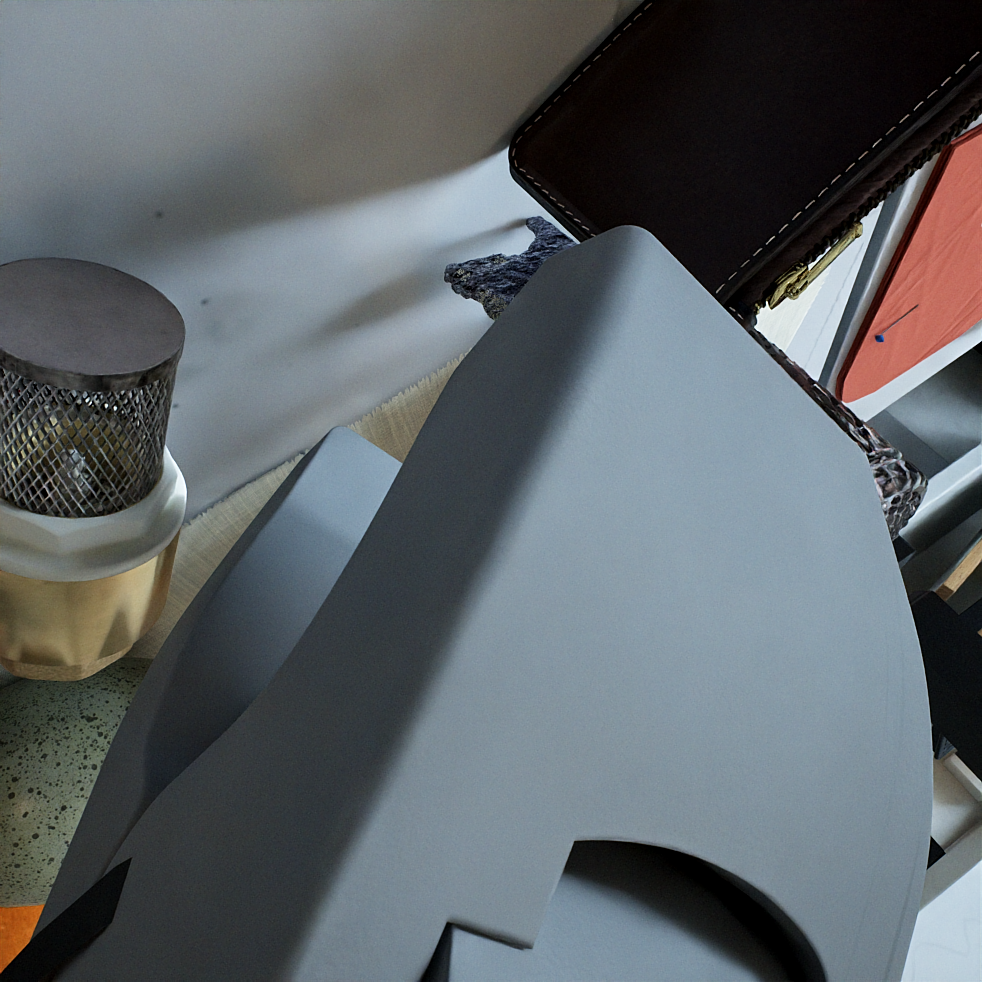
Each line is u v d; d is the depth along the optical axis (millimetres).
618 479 75
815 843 86
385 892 58
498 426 77
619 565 73
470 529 67
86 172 135
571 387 75
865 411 491
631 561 74
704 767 77
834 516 104
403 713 60
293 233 167
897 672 102
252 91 141
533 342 88
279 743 72
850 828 90
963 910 1284
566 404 74
